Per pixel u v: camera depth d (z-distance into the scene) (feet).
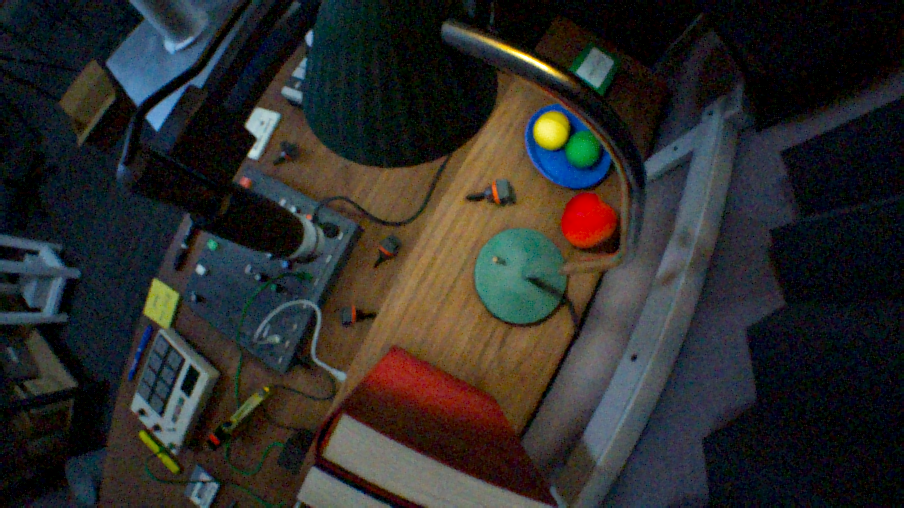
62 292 3.405
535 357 1.252
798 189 0.451
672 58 1.705
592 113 0.266
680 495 0.481
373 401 0.585
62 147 3.608
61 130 3.624
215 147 0.410
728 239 0.717
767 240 0.578
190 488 1.397
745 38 0.438
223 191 0.484
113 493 1.306
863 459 0.183
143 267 3.697
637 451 0.668
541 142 1.247
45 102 3.585
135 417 1.423
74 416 2.716
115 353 3.486
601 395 0.950
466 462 0.526
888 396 0.184
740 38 0.449
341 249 1.532
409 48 0.254
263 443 1.526
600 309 1.269
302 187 1.696
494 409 1.014
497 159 1.318
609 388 0.799
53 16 2.349
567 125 1.213
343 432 0.489
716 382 0.559
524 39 2.005
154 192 0.332
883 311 0.233
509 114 1.346
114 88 3.303
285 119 1.724
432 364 1.212
